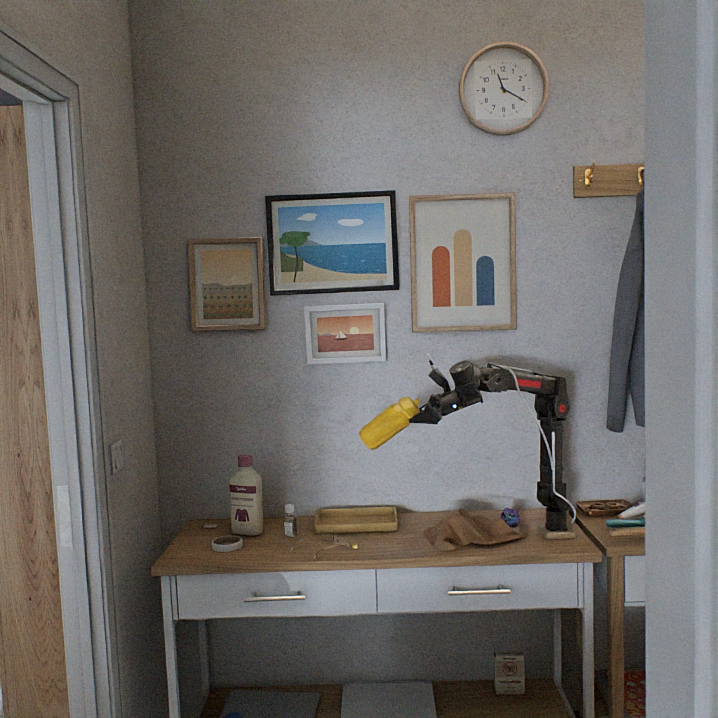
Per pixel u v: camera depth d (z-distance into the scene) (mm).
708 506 600
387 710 2291
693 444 608
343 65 2347
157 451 2468
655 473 694
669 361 652
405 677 2528
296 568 2044
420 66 2344
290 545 2181
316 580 2071
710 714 613
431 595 2071
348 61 2345
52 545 2197
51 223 1847
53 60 1725
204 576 2074
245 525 2275
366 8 2330
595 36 2329
